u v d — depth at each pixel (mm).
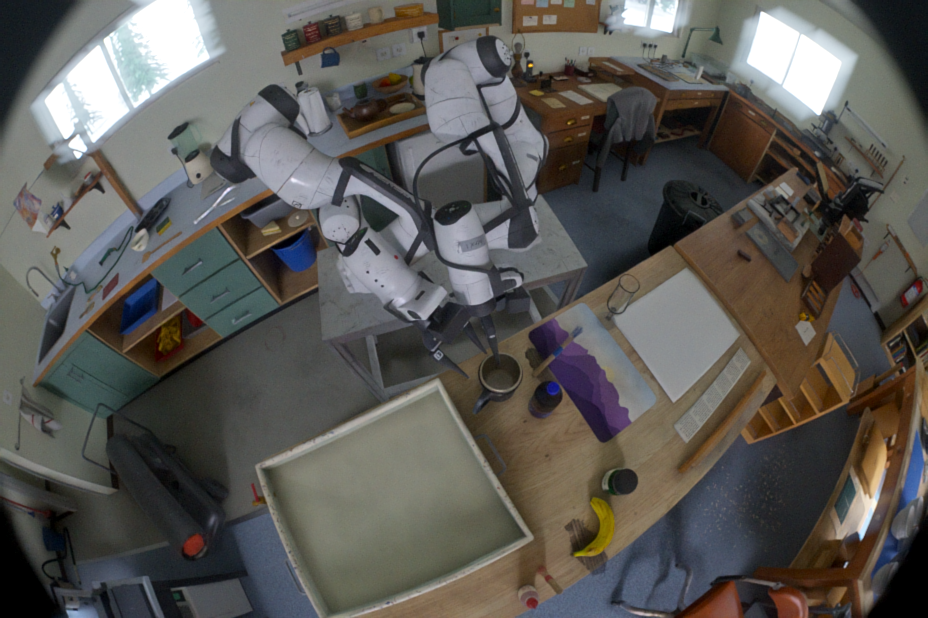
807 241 1027
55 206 749
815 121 1647
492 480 644
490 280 596
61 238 929
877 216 1335
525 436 744
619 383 792
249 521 1311
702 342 828
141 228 1193
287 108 483
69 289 1093
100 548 938
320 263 1143
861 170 1341
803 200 1202
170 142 1186
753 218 1084
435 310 632
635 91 1658
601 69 2229
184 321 1768
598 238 2167
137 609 402
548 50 1943
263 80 1284
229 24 904
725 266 948
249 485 1417
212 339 1748
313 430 1589
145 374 1499
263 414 1629
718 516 1212
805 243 1020
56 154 489
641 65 2000
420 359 1779
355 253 545
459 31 1579
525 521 643
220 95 1194
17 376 591
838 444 1208
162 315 1407
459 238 547
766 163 2468
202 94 1118
